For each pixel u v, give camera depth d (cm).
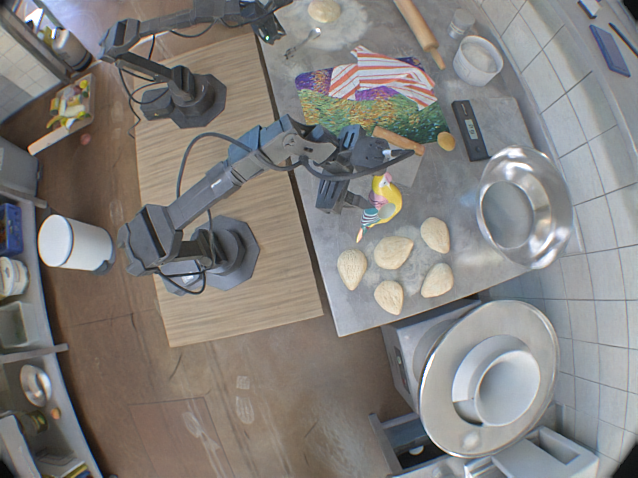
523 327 89.4
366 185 91.4
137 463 160.8
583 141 70.8
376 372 170.4
